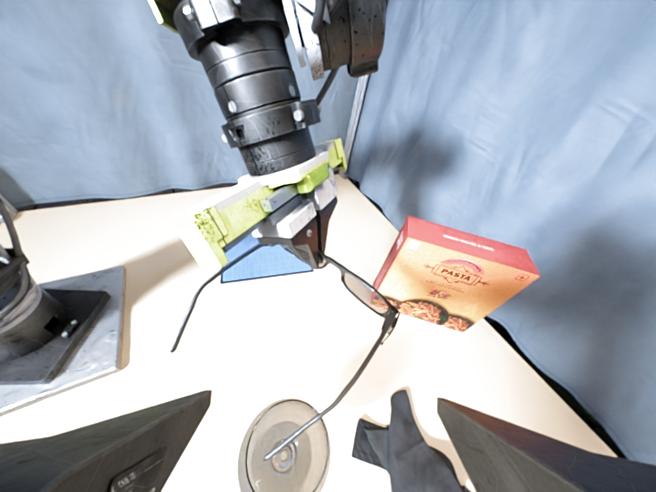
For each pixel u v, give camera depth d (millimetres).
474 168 504
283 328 444
